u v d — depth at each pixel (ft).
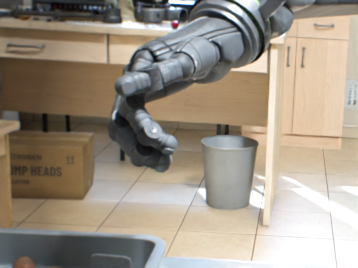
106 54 8.715
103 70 10.271
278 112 9.802
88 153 10.014
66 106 10.415
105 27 8.456
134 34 8.468
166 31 8.450
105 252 1.780
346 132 14.409
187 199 10.047
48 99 10.395
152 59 1.532
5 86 10.363
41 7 10.367
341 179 11.484
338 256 8.329
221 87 10.291
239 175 9.574
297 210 9.862
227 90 10.299
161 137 1.468
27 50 8.713
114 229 8.756
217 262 1.935
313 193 10.665
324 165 12.279
